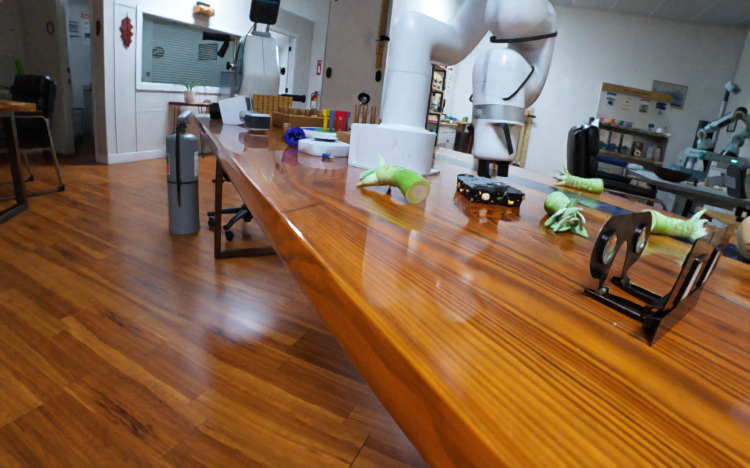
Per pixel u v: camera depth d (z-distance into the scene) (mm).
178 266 1846
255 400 1086
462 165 907
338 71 3773
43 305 1314
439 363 169
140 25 3870
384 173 486
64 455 769
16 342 1090
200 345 1288
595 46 5456
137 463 797
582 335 205
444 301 228
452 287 248
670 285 298
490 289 252
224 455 878
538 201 588
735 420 141
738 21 4422
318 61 7261
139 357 1161
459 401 146
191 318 1437
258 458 890
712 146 3328
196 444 891
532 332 204
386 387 189
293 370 1248
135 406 963
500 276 276
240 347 1319
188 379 1115
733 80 4813
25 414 848
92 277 1592
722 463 118
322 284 260
